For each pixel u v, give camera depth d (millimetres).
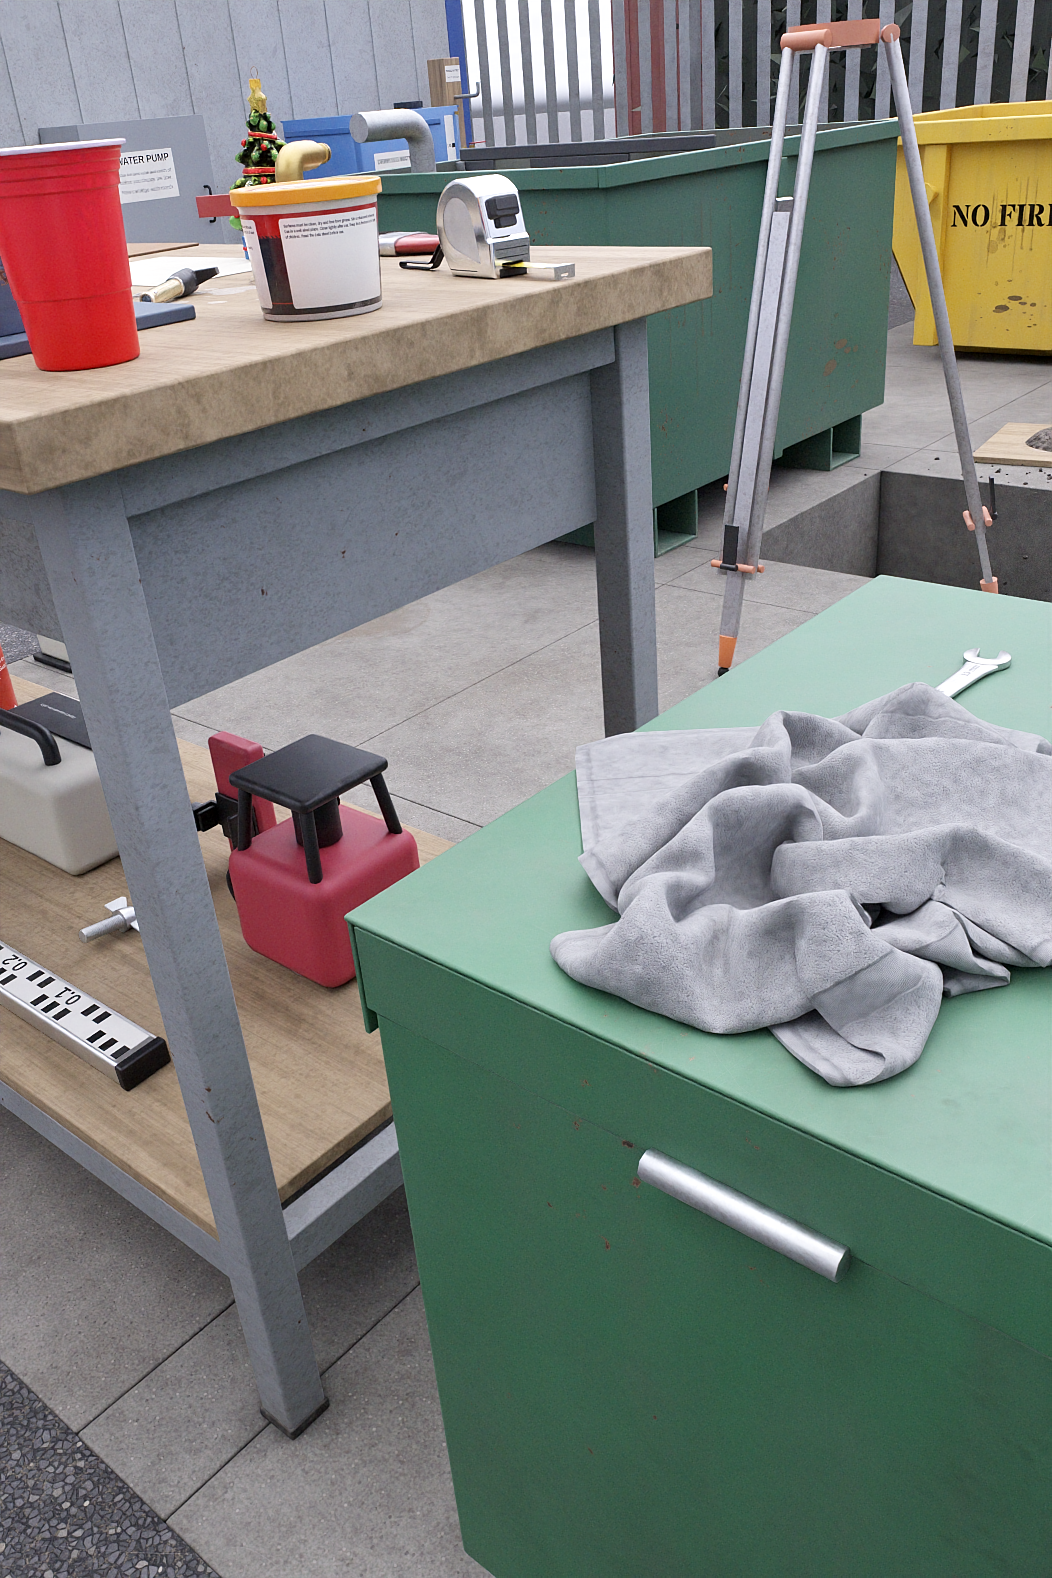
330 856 1299
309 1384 1126
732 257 3042
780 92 2180
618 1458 742
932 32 7501
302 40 5361
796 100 6168
